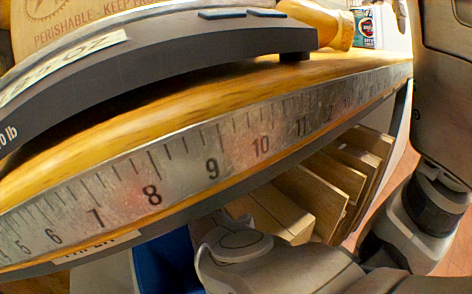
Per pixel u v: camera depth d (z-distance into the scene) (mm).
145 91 101
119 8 116
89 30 82
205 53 65
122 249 104
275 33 76
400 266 101
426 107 66
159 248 575
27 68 65
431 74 50
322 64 88
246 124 68
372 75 112
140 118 52
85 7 97
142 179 56
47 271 73
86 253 89
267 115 71
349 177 470
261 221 475
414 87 72
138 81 58
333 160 511
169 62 60
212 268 76
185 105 56
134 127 50
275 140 79
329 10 147
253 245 83
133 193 56
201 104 58
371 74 110
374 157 421
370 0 274
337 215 423
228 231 109
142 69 57
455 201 61
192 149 61
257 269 55
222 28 66
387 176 799
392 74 144
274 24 78
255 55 76
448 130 53
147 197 59
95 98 52
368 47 318
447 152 57
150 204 61
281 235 423
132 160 52
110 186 51
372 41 305
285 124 78
